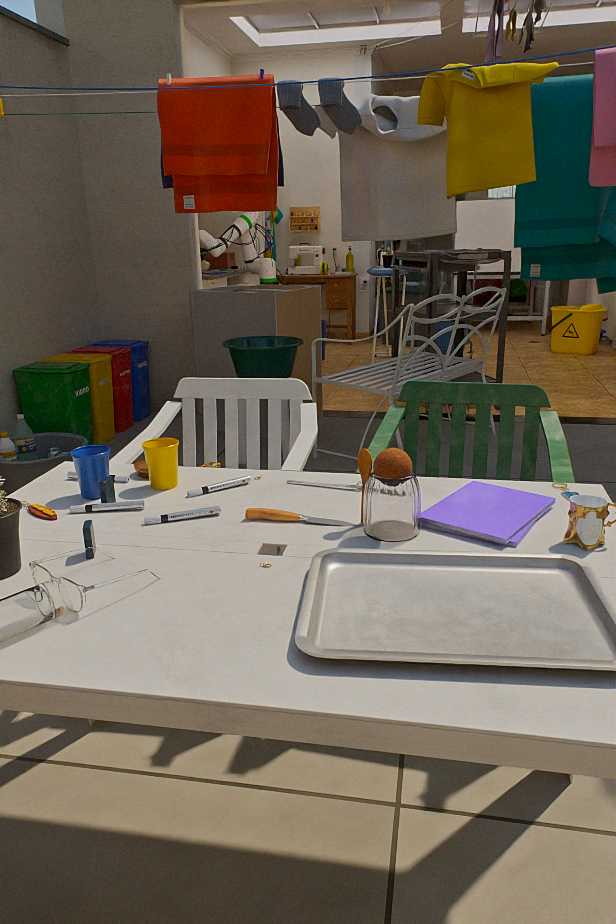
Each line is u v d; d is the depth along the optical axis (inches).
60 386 151.21
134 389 184.70
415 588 40.63
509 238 308.22
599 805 61.23
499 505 50.86
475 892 53.49
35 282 161.64
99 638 36.47
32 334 161.25
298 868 55.70
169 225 180.58
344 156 118.10
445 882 54.32
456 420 82.74
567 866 55.53
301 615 36.58
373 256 325.52
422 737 30.04
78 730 71.55
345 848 57.39
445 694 31.58
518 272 312.31
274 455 87.49
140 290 187.55
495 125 97.01
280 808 61.42
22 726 72.34
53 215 167.92
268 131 101.00
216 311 167.40
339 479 58.94
